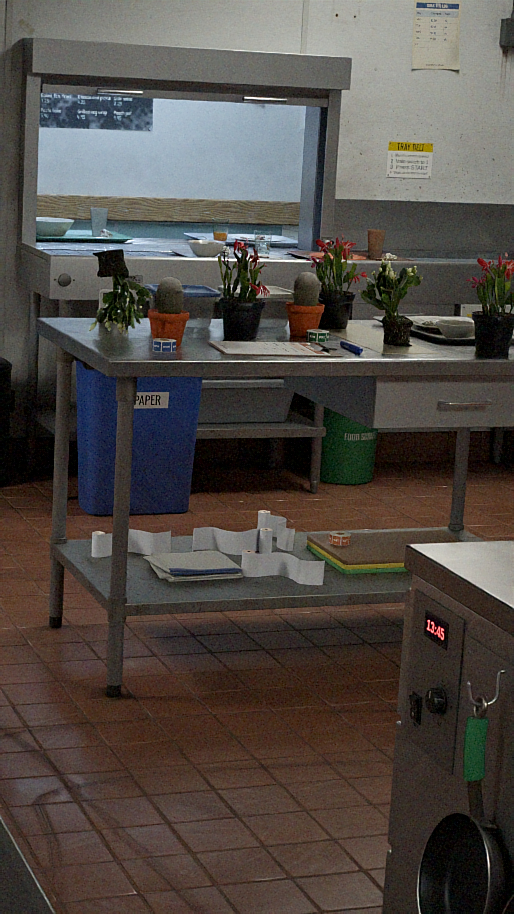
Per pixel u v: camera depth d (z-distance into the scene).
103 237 7.627
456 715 2.726
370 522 6.890
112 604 4.745
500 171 7.926
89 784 4.213
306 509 7.043
